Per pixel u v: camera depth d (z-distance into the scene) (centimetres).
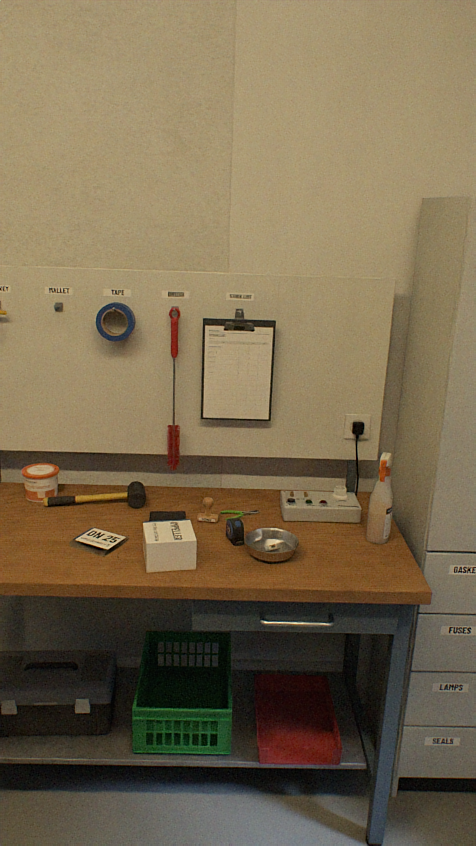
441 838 209.5
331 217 214.3
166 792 222.4
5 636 257.8
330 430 226.7
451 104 205.1
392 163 209.8
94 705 214.1
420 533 199.8
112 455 236.9
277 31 198.7
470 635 203.1
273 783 227.3
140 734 209.4
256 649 260.9
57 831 207.2
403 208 213.8
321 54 200.7
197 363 219.4
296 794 223.4
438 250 190.7
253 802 219.8
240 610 178.9
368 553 192.9
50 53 199.7
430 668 206.4
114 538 192.7
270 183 211.1
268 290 212.9
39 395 221.9
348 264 218.7
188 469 238.8
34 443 226.8
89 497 216.4
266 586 174.2
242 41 199.4
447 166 210.3
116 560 184.3
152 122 205.5
